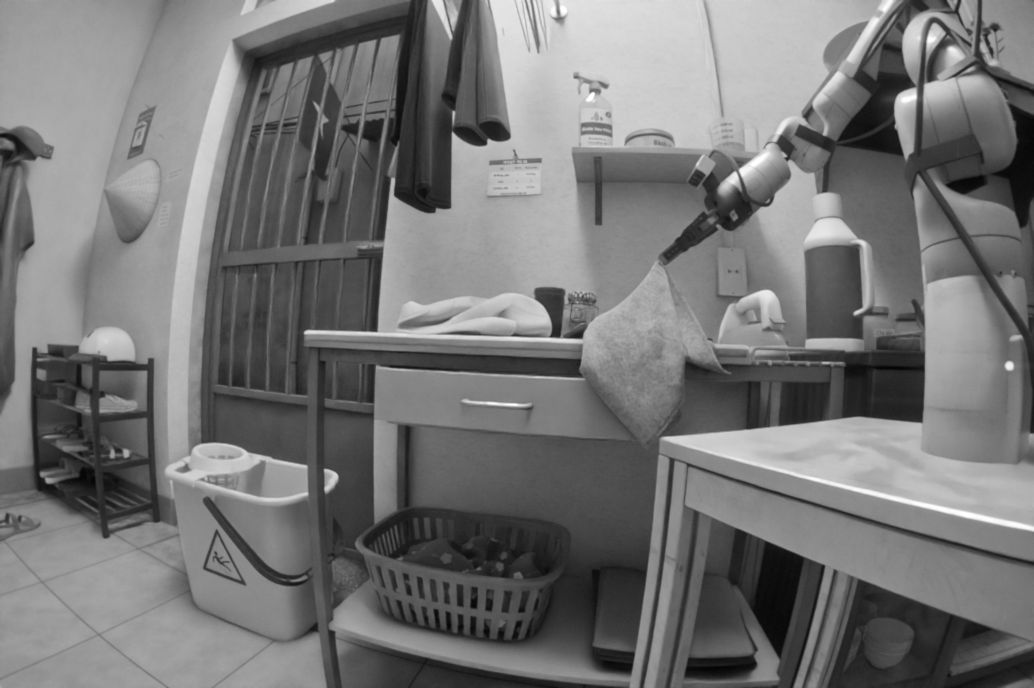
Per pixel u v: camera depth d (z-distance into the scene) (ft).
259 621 2.832
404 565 2.429
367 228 13.512
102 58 4.605
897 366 1.875
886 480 0.655
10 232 3.478
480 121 2.865
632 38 3.657
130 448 4.719
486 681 2.745
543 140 3.766
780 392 3.216
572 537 3.518
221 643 2.595
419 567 2.411
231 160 5.273
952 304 0.768
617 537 3.445
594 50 3.724
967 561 0.408
